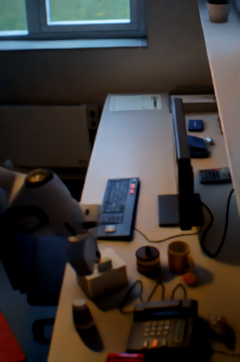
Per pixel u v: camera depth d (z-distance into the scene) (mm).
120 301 1680
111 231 2012
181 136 1968
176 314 1582
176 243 1866
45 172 1233
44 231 3163
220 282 1785
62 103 3415
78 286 1737
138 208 2204
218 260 1899
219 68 2091
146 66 3366
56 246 2345
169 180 2416
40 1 3350
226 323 1561
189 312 1560
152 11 3247
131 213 2127
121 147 2695
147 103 3196
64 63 3323
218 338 1531
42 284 2094
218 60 2175
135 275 1810
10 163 2219
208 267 1861
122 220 2084
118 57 3333
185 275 1771
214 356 1459
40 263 2218
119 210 2151
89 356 1435
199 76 3412
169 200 2241
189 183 1857
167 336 1482
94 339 1505
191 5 3250
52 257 2264
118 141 2753
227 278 1805
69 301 1661
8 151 3417
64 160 3463
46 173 1230
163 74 3392
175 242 1863
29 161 3451
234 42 2393
